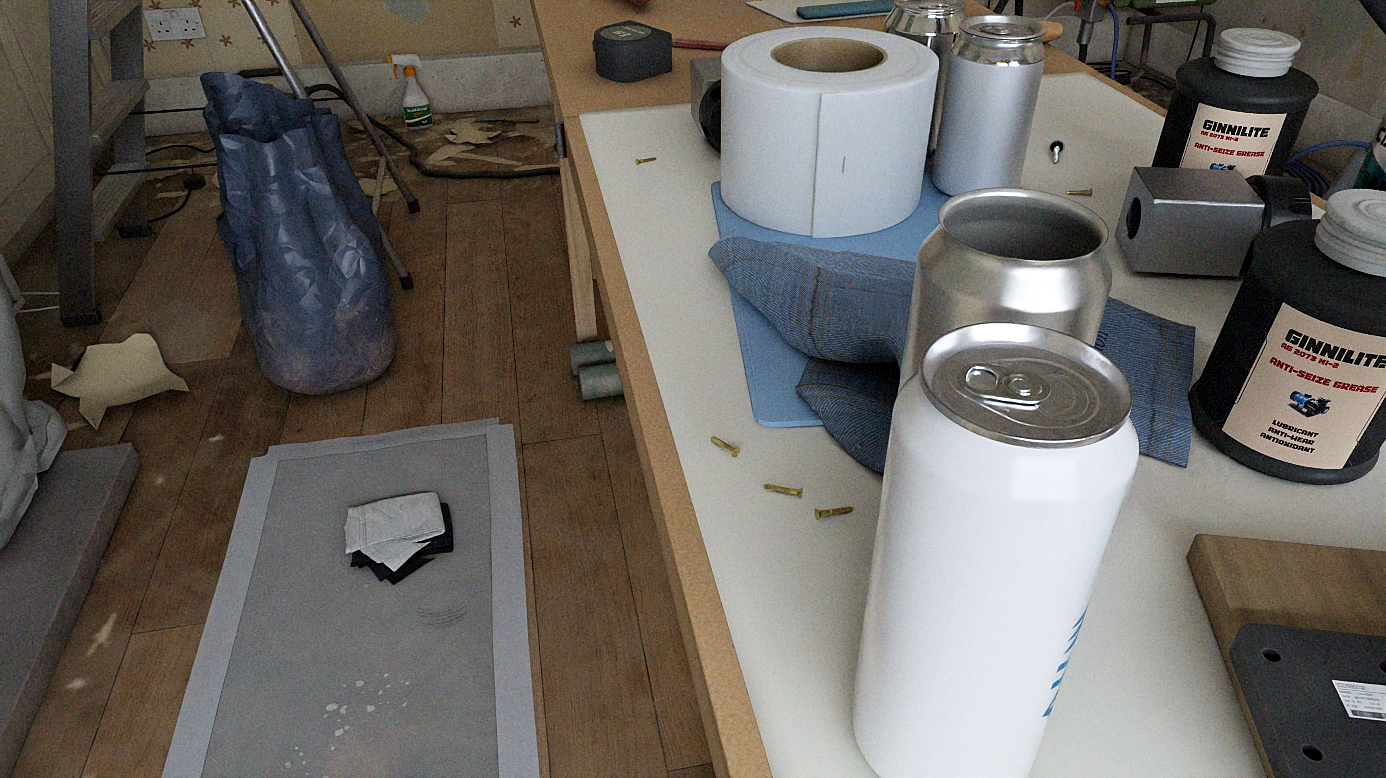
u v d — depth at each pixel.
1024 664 0.272
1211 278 0.624
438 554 1.429
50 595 1.309
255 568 1.410
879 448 0.472
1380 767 0.308
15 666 1.212
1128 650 0.380
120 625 1.329
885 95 0.612
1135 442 0.248
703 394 0.524
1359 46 2.455
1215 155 0.650
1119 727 0.352
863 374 0.525
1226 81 0.634
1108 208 0.710
